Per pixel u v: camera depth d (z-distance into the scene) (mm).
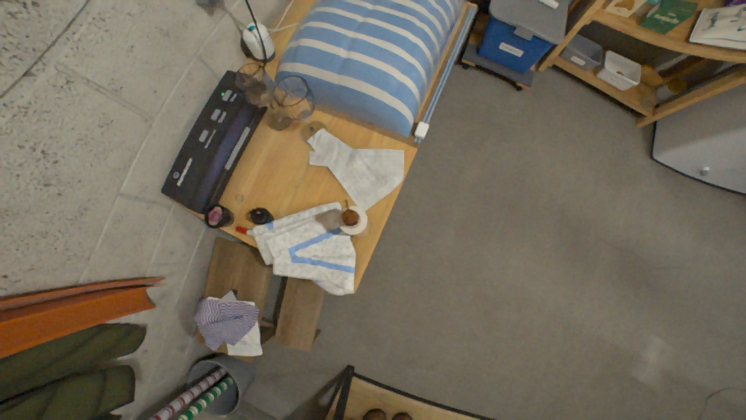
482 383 1263
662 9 946
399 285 1352
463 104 1504
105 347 533
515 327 1308
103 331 528
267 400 1256
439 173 1440
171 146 615
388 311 1333
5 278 385
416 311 1331
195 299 974
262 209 578
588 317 1303
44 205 380
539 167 1442
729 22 957
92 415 493
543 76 1540
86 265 480
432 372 1279
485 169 1442
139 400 782
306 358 1296
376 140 681
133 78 436
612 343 1273
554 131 1478
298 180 667
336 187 663
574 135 1474
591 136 1474
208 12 526
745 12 959
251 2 632
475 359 1286
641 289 1318
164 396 923
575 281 1338
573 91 1524
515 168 1442
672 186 1418
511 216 1400
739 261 1337
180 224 761
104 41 370
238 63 718
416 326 1319
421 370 1282
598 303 1314
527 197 1416
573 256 1360
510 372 1268
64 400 468
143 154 536
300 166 672
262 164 675
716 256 1342
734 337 1269
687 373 1238
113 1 363
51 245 408
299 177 668
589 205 1405
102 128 417
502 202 1413
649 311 1296
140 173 547
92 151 415
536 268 1355
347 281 598
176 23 467
